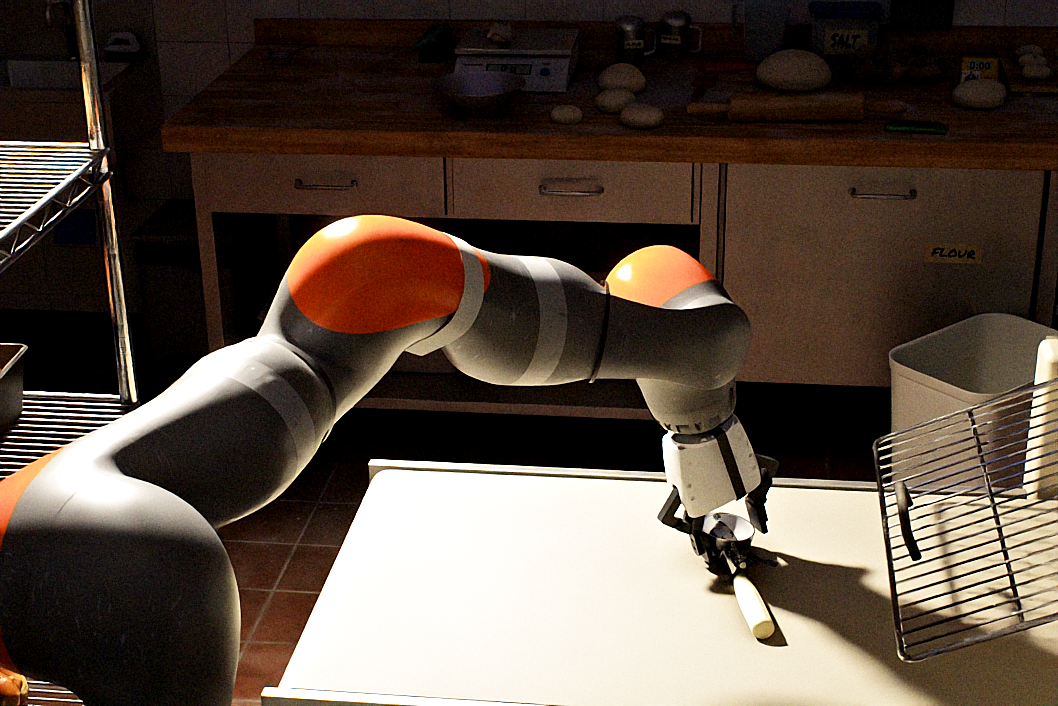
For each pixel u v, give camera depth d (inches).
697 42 170.68
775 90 155.95
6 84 179.27
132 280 191.00
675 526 77.36
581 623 74.71
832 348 150.37
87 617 49.61
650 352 69.20
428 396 159.55
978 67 154.74
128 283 191.22
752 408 175.70
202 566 51.21
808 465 163.82
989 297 146.53
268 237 186.64
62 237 170.54
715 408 73.78
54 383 184.77
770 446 167.67
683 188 146.28
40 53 181.06
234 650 52.86
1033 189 142.22
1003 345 147.47
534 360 67.70
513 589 77.41
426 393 160.17
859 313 148.72
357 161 149.29
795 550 80.14
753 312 150.01
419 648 73.14
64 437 172.50
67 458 53.94
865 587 77.00
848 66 158.35
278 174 150.78
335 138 147.53
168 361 174.98
